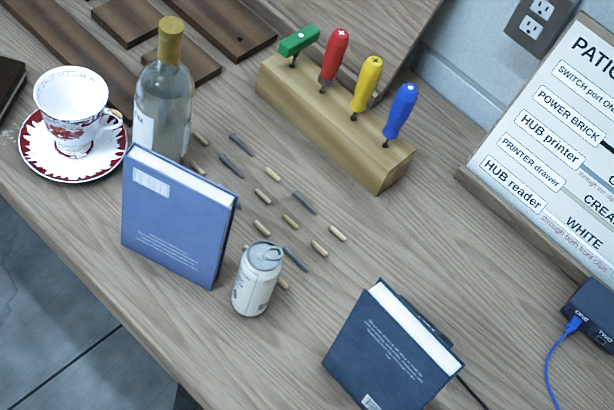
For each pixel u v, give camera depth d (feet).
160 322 3.471
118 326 6.429
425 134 4.411
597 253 3.963
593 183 3.874
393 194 4.129
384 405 3.259
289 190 4.009
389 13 4.227
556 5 3.699
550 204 4.028
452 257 3.981
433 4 4.074
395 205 4.091
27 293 6.427
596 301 3.846
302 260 3.795
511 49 4.196
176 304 3.535
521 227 4.112
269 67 4.136
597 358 3.821
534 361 3.741
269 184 4.004
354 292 3.754
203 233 3.255
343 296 3.730
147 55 4.243
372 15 4.286
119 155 3.846
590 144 3.828
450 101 4.707
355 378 3.334
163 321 3.477
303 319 3.621
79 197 3.740
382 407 3.281
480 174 4.198
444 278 3.901
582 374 3.754
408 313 2.923
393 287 3.813
